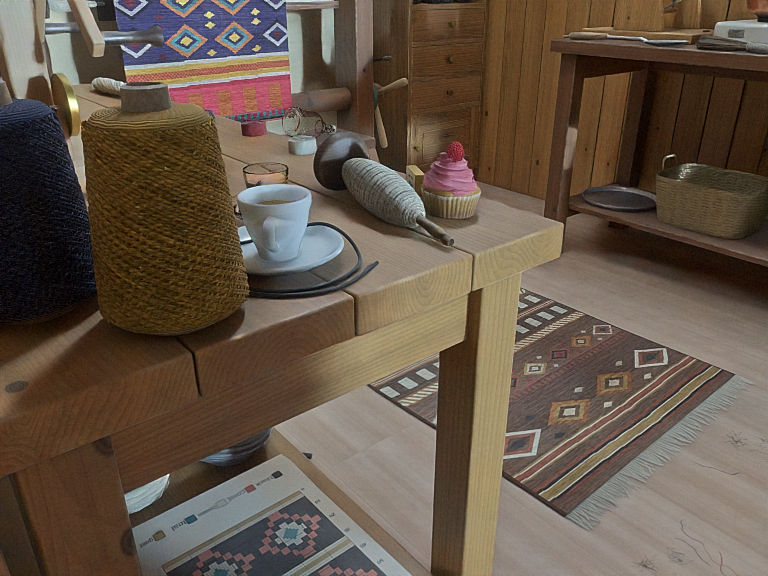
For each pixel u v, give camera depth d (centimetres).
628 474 137.2
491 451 80.0
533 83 297.9
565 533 123.0
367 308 53.9
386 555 91.9
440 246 62.4
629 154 261.3
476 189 69.3
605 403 160.2
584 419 154.3
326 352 58.9
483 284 62.9
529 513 127.7
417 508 129.0
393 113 302.2
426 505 129.7
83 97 145.6
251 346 47.5
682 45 197.3
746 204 200.7
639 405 159.4
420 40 285.2
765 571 114.9
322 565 90.4
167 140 40.2
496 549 119.6
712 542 120.9
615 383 168.2
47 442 39.9
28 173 43.5
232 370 47.1
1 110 42.8
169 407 44.7
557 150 231.8
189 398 45.5
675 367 175.2
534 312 204.7
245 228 62.4
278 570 89.6
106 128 39.9
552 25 281.9
